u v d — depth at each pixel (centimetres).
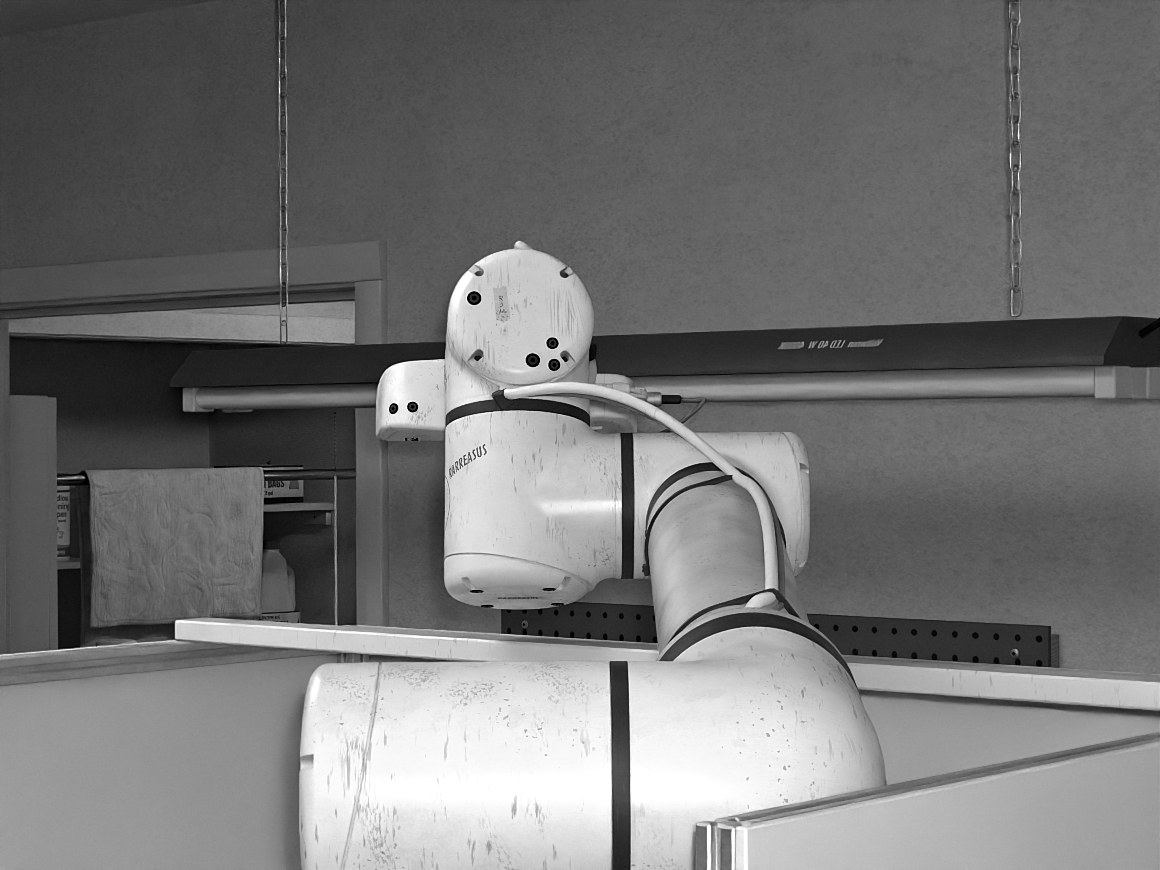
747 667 119.8
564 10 309.3
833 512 284.1
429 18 324.0
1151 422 258.8
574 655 173.6
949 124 274.1
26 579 410.1
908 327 227.3
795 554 172.9
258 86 344.6
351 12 333.0
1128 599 260.6
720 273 294.2
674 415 298.6
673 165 298.6
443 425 191.9
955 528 273.9
